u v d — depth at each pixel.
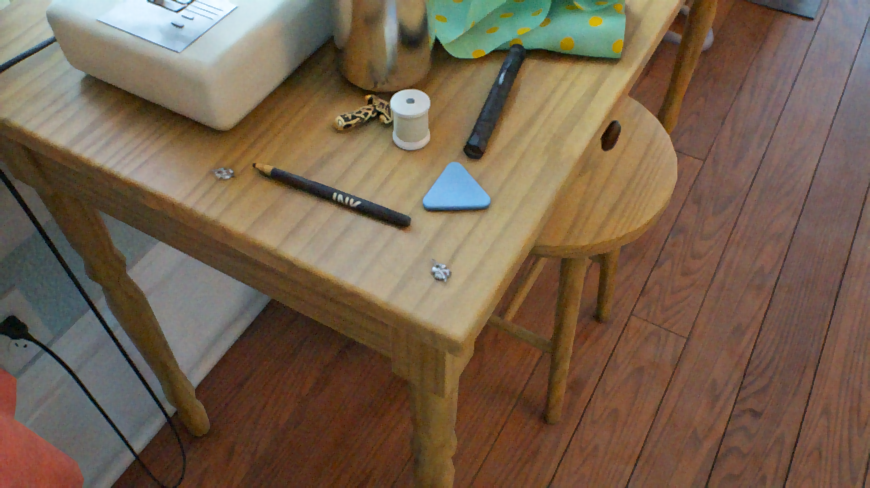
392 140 0.558
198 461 1.172
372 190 0.526
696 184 1.538
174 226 0.628
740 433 1.195
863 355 1.283
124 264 0.858
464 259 0.487
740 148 1.604
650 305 1.351
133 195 0.545
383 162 0.543
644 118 0.985
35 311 0.922
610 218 0.876
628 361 1.278
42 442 0.465
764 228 1.463
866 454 1.173
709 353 1.288
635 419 1.211
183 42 0.527
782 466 1.161
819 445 1.182
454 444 0.714
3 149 0.690
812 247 1.432
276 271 0.586
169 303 1.123
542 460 1.169
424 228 0.504
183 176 0.536
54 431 1.008
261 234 0.501
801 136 1.625
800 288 1.372
